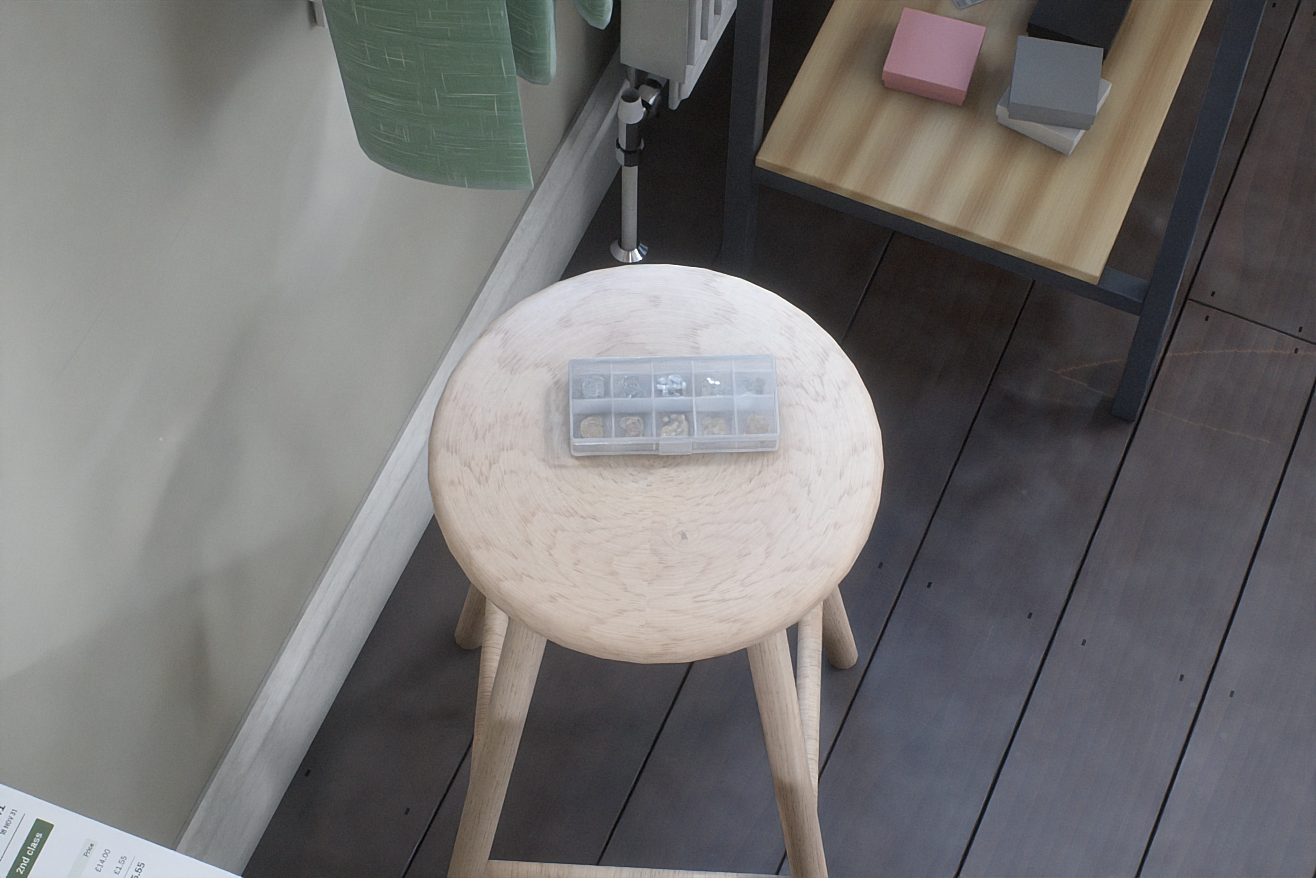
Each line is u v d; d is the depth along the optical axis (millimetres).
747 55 2460
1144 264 2789
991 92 2625
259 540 2220
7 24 1486
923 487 2654
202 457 2026
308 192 2039
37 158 1583
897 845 2468
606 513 1885
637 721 2525
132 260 1771
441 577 2596
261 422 2123
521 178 1728
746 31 2432
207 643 2187
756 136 2566
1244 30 2174
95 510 1862
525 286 2651
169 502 1993
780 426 1922
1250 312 2763
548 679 2544
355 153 2107
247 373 2054
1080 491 2655
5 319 1620
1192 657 2568
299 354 2151
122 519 1916
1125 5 2647
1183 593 2601
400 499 2502
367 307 2272
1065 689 2549
